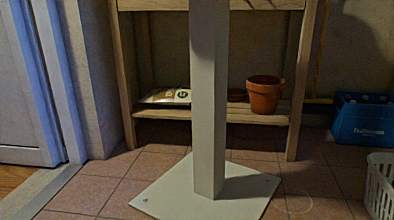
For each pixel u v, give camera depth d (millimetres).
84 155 1409
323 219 1034
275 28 1571
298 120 1303
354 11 1472
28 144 1332
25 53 1135
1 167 1378
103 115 1389
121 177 1294
